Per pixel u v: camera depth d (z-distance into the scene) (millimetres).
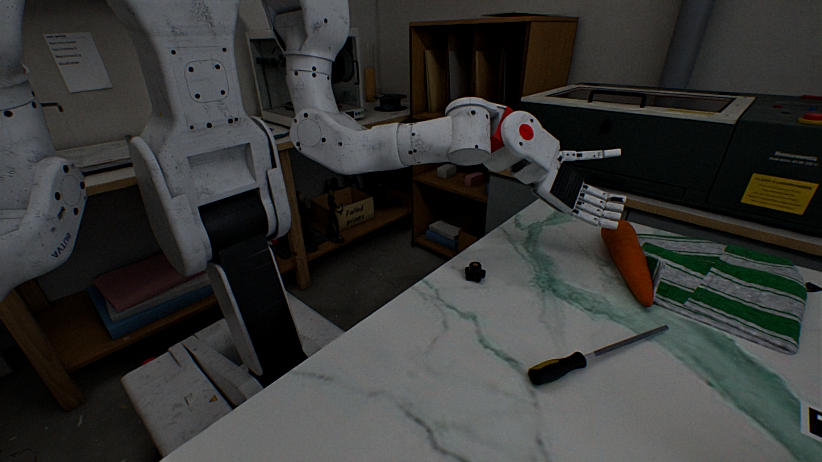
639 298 610
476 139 611
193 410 896
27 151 473
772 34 1233
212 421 869
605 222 683
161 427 859
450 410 454
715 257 733
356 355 535
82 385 1427
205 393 938
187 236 625
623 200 693
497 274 705
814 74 1199
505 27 1506
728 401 457
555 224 880
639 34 1482
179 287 1572
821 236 851
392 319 601
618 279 682
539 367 478
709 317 583
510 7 1798
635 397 464
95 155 1332
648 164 1026
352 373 507
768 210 884
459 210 2464
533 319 593
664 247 768
